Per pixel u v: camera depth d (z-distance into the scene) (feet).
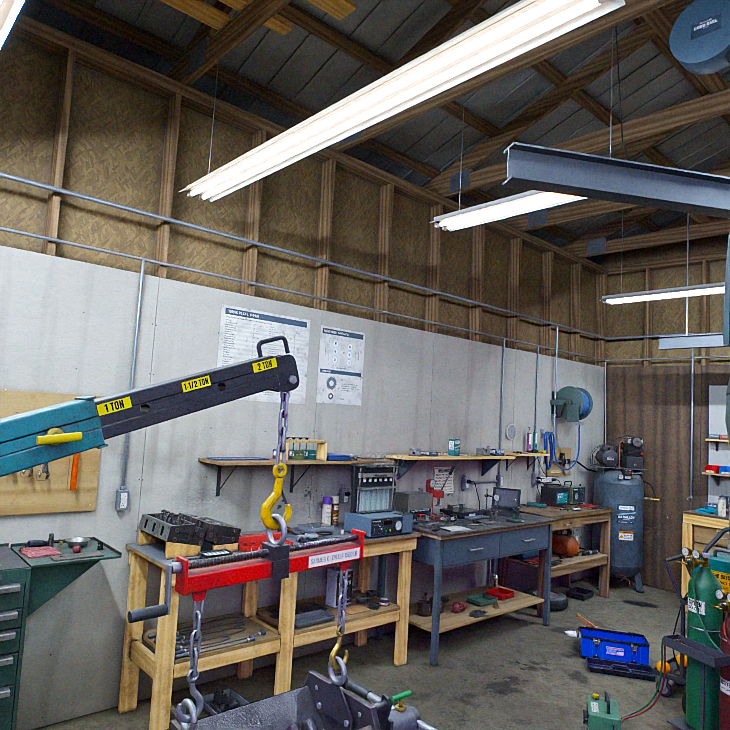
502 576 18.434
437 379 16.925
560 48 10.199
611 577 21.902
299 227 14.345
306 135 8.359
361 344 15.024
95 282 10.783
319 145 8.798
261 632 11.291
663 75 15.233
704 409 20.793
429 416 16.663
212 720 4.562
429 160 17.088
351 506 13.360
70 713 10.317
